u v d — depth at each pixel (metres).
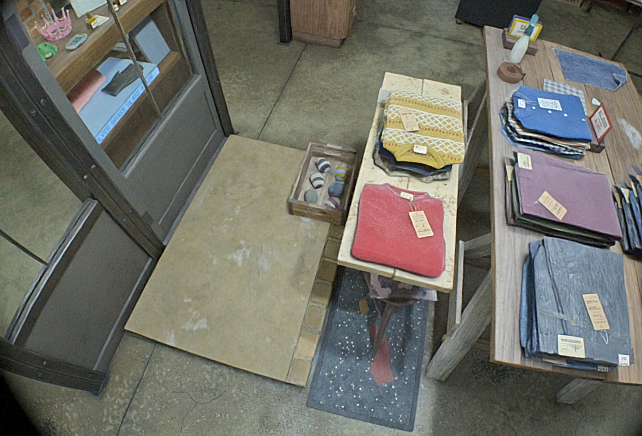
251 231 1.607
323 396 1.283
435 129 1.029
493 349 0.764
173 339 1.310
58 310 0.979
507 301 0.822
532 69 1.399
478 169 1.673
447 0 3.198
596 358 0.653
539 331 0.704
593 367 0.707
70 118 0.890
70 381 1.040
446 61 2.596
